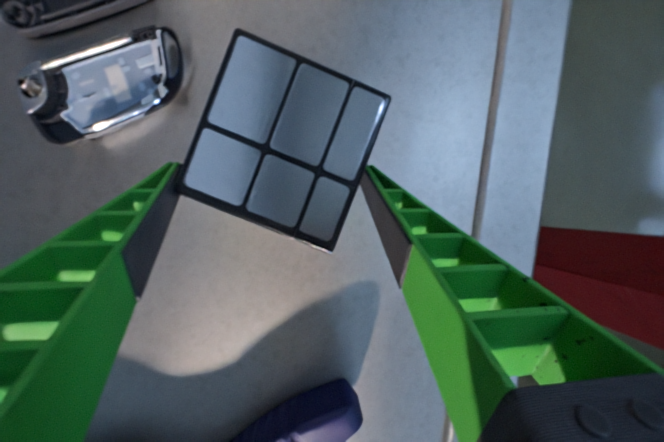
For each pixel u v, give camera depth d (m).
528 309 0.069
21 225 0.163
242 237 0.170
